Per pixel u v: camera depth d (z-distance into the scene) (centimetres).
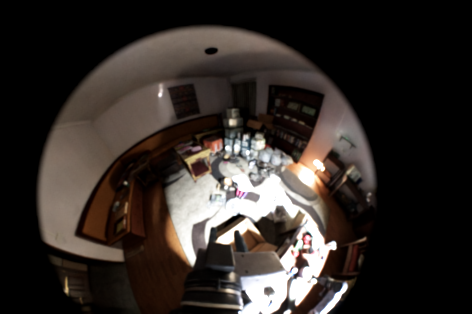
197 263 8.1
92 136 75.6
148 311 41.9
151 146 244.7
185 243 109.7
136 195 153.3
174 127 240.2
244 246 12.6
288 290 21.7
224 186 144.8
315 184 115.6
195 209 139.5
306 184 122.2
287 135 151.1
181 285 74.9
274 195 123.4
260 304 23.6
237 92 184.1
